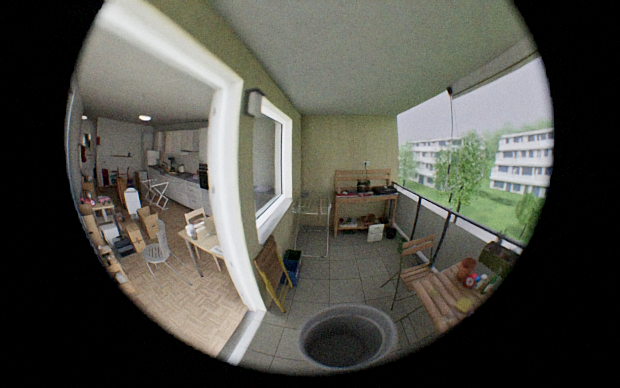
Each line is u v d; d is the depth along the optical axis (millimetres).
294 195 2245
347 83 1402
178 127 3431
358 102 2018
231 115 810
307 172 2839
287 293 940
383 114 2692
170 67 779
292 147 2197
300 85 1478
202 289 645
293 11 537
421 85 1226
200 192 2487
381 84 1355
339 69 1131
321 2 480
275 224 1259
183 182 2580
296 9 525
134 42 174
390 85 1352
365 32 662
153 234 1050
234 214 751
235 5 441
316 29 675
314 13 553
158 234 642
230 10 464
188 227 965
